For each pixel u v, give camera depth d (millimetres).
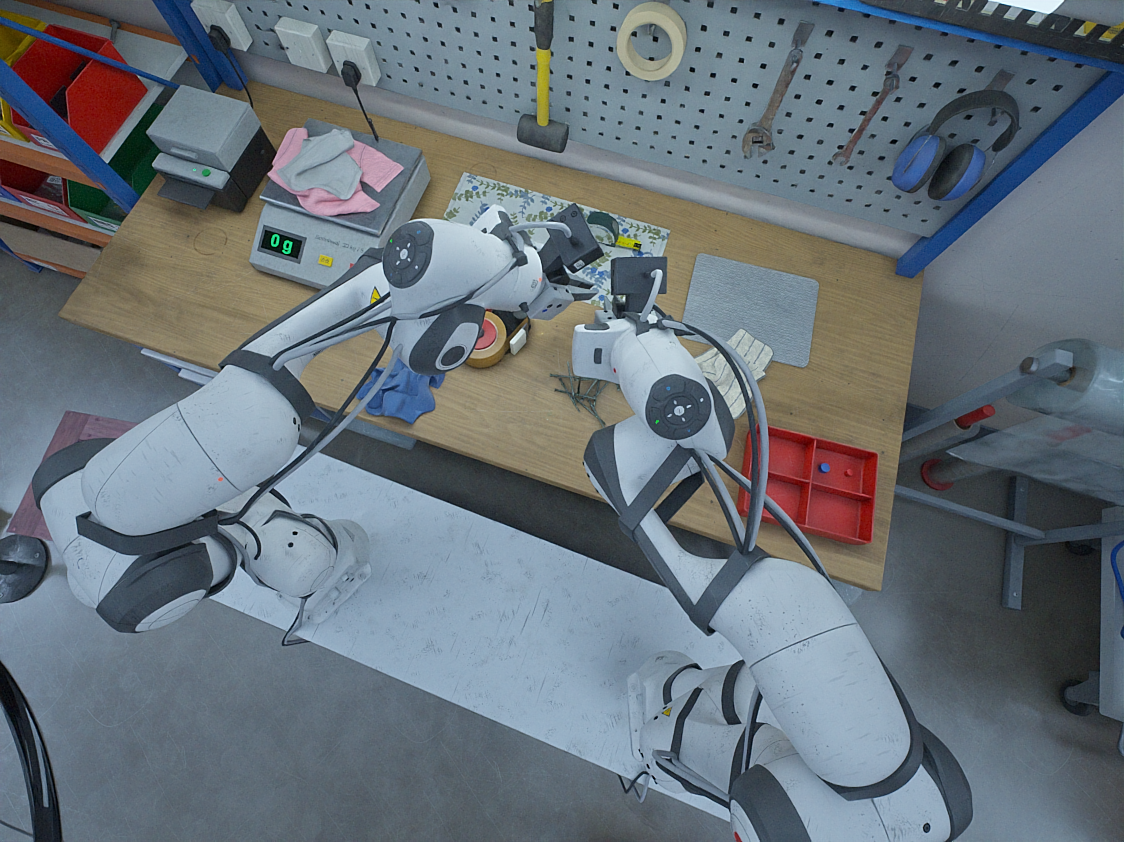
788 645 483
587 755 1103
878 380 1169
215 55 1324
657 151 1170
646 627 1182
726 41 916
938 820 476
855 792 458
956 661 1730
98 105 1210
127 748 1635
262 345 592
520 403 1146
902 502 1890
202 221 1285
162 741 1641
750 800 494
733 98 1004
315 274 1188
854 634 485
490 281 596
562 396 1152
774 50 904
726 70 961
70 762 1622
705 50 941
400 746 1642
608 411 1142
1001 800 1610
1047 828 1589
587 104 1119
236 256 1255
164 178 1249
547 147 1155
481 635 1174
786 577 514
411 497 1267
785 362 1177
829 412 1145
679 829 1581
